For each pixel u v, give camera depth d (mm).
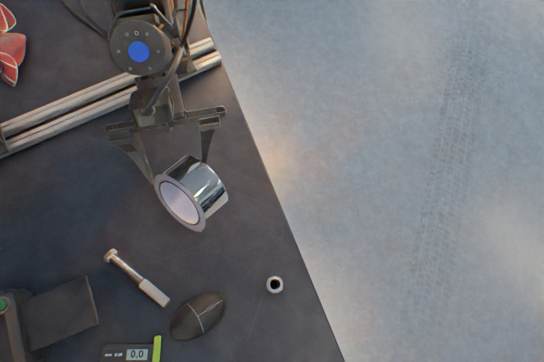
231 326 665
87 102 774
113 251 675
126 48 436
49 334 600
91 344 644
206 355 649
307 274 699
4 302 582
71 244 691
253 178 749
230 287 685
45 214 705
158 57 444
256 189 743
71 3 848
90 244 693
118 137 520
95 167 737
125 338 649
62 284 670
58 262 680
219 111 558
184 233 709
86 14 525
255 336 662
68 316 609
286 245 713
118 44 433
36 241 689
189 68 786
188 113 549
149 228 708
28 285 666
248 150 766
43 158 737
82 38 823
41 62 800
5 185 717
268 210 732
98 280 675
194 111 546
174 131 770
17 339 579
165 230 709
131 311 663
